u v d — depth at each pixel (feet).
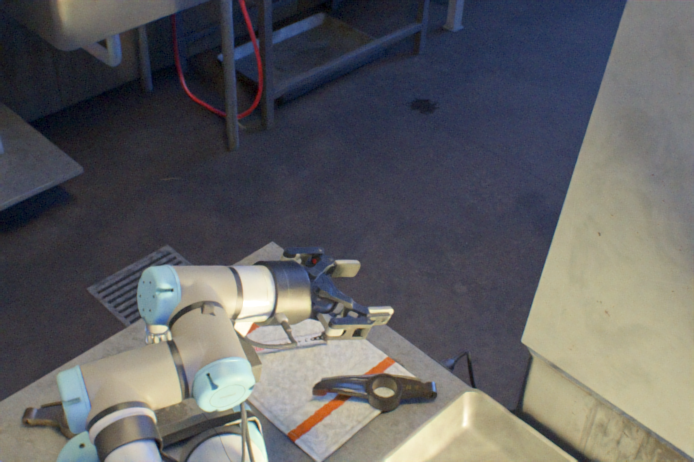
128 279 8.923
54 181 8.952
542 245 9.612
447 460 3.910
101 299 8.694
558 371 4.215
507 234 9.728
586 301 3.941
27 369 7.999
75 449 3.082
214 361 2.847
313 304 3.346
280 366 4.273
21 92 10.625
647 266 3.655
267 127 11.054
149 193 10.007
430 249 9.484
